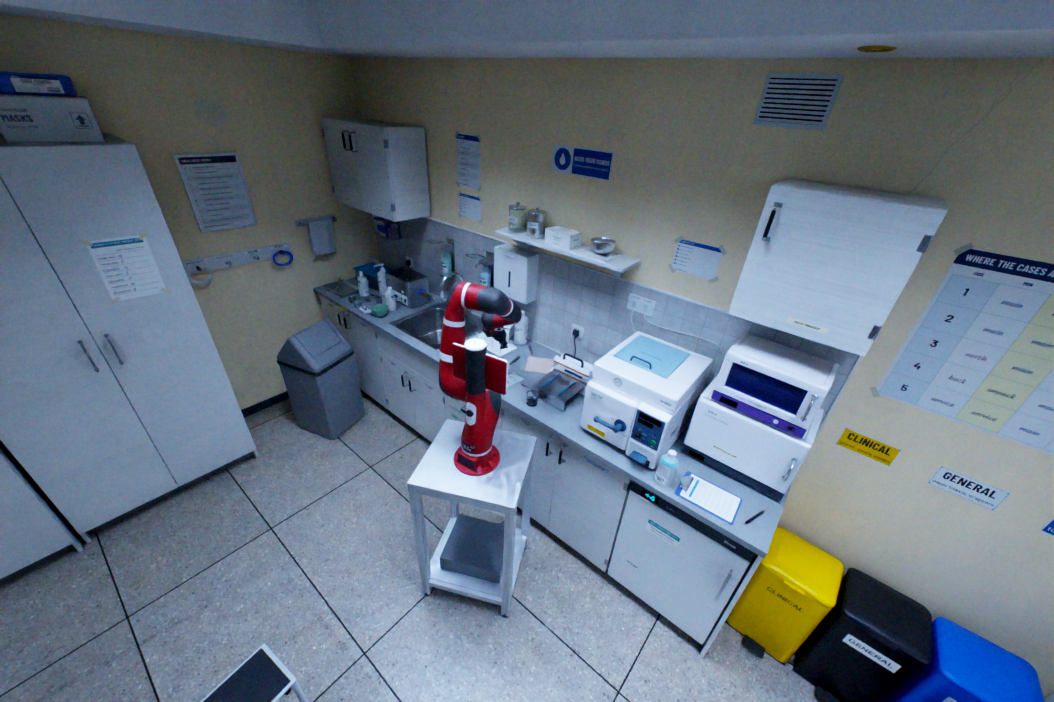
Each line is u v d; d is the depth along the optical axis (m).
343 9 2.098
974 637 1.642
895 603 1.737
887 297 1.261
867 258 1.257
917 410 1.577
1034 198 1.208
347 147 2.779
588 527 2.201
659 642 2.061
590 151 2.023
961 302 1.388
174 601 2.085
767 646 2.024
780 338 1.784
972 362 1.427
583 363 2.222
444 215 2.885
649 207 1.943
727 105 1.599
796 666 1.973
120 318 2.050
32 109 1.684
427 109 2.611
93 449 2.161
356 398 3.200
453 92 2.428
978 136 1.232
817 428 1.644
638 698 1.860
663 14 1.234
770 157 1.574
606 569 2.259
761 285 1.473
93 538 2.340
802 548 1.934
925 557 1.751
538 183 2.288
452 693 1.834
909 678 1.633
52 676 1.798
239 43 2.405
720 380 1.684
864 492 1.809
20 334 1.812
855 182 1.446
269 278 3.026
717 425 1.759
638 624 2.127
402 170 2.660
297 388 2.936
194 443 2.534
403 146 2.604
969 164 1.263
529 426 2.198
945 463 1.584
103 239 1.900
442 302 3.197
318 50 2.492
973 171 1.264
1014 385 1.382
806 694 1.912
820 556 1.904
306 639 1.978
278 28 2.146
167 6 1.823
